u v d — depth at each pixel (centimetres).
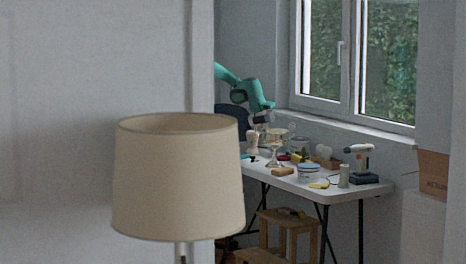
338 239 452.5
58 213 195.5
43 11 185.1
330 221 457.2
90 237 201.1
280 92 493.3
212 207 175.0
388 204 413.7
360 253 416.3
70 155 194.7
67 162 194.6
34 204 191.9
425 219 302.5
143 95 202.3
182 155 171.5
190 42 205.7
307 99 476.8
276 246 507.4
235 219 180.5
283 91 494.3
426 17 376.9
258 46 502.3
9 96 184.3
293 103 489.4
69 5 188.2
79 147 195.6
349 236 443.7
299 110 489.0
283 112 481.5
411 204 308.4
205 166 173.4
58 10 187.0
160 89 204.5
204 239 174.6
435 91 377.1
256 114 435.3
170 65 204.8
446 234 283.3
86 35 191.7
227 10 529.2
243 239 538.4
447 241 283.2
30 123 188.1
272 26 487.0
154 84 203.4
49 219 194.5
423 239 304.4
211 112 212.3
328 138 451.4
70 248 198.7
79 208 198.2
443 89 372.5
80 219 198.9
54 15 186.7
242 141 509.2
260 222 469.2
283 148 490.2
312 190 390.5
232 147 179.1
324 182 405.8
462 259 277.5
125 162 176.4
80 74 192.6
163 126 197.4
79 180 197.0
